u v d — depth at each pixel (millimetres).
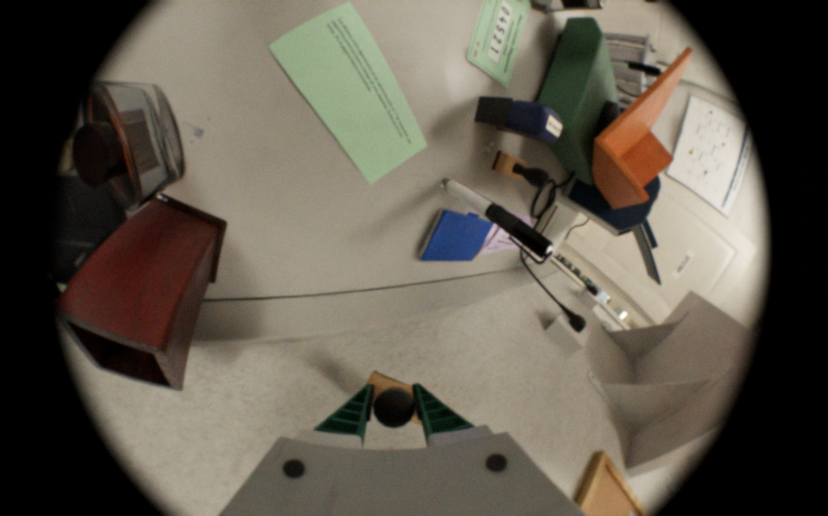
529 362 241
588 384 211
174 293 58
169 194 80
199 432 58
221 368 114
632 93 485
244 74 69
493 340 266
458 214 231
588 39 84
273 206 141
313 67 89
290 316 187
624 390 159
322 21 68
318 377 155
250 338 145
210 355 116
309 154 132
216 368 111
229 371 116
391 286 284
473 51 120
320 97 107
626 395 152
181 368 58
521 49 128
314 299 219
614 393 173
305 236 174
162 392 58
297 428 107
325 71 95
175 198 85
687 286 433
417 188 200
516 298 387
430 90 137
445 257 273
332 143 135
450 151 188
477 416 160
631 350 298
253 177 119
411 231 235
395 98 131
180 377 54
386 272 260
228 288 158
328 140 132
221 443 63
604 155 124
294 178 137
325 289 228
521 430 146
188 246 82
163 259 61
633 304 814
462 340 253
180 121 60
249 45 57
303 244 178
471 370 213
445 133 172
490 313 320
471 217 247
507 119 139
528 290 435
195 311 92
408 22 89
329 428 62
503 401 180
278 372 142
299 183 142
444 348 234
